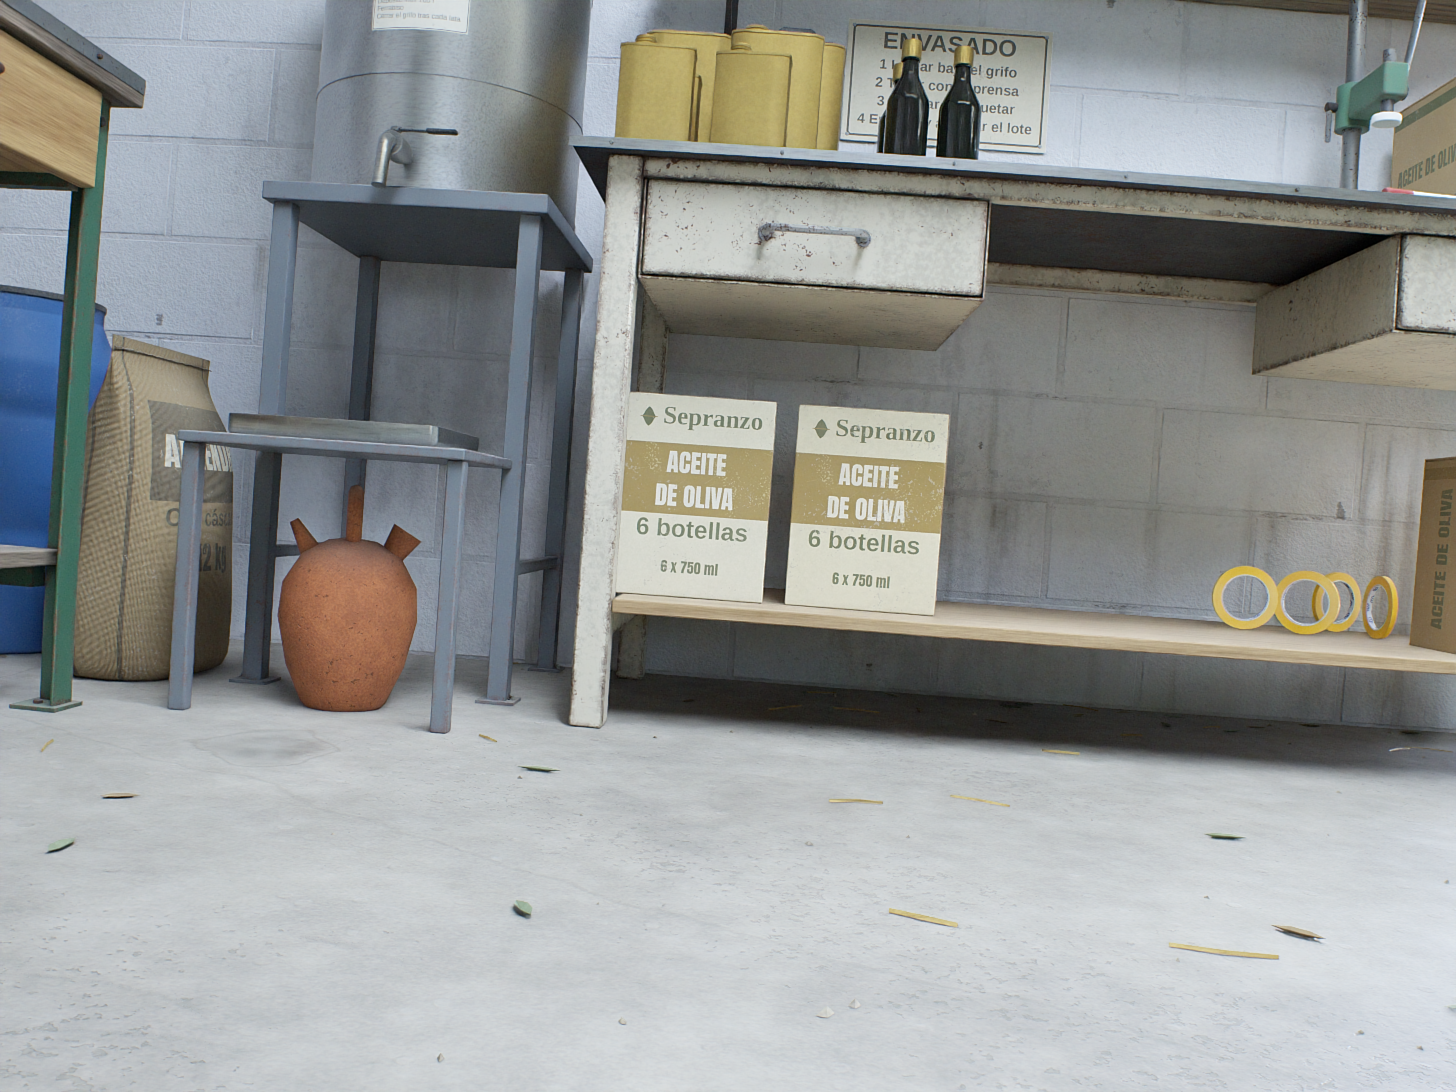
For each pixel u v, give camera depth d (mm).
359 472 2277
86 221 1531
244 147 2355
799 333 2125
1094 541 2306
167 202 2365
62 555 1538
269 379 1874
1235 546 2296
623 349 1708
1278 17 2270
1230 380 2290
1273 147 2277
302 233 2354
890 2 2299
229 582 1992
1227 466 2293
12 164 1458
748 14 2310
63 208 2372
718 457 1832
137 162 2364
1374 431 2281
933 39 2291
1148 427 2298
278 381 1874
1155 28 2279
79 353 1541
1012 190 1686
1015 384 2306
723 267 1703
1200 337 2290
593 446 1712
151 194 2364
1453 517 1844
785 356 2323
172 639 1610
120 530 1771
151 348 1864
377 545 1733
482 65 1863
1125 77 2284
